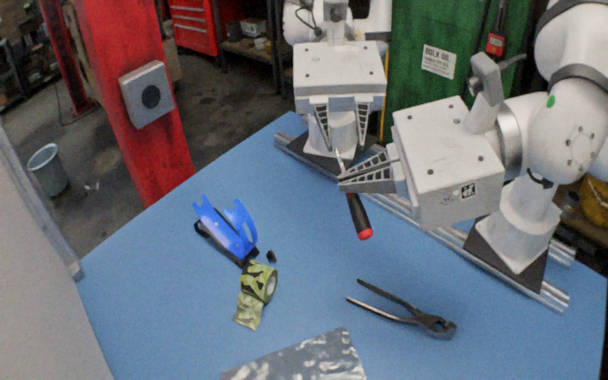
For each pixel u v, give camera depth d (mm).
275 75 2593
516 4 996
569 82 213
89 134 2509
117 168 2087
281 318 523
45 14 2203
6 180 386
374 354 467
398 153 335
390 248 618
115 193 1888
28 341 217
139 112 713
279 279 581
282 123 975
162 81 732
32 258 359
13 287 245
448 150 291
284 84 2591
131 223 696
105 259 618
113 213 1752
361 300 540
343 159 769
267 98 2673
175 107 861
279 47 2369
